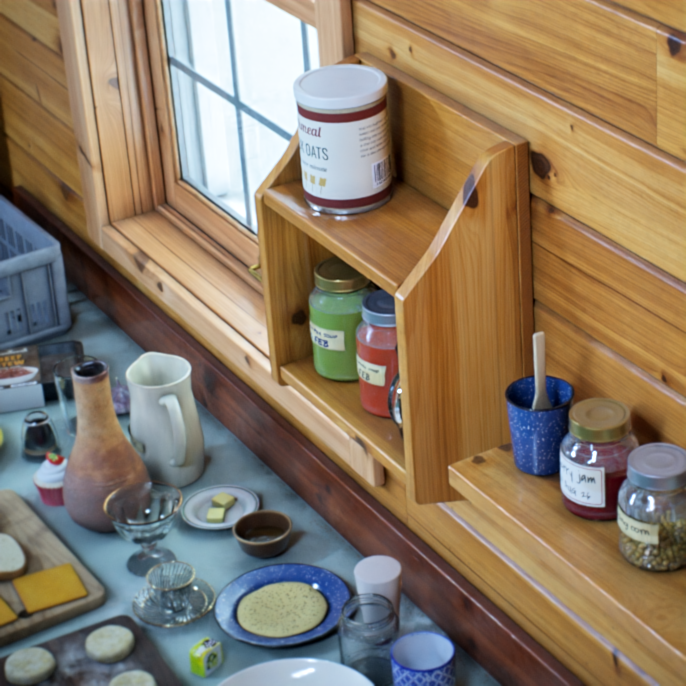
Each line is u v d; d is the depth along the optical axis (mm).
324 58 2509
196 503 2967
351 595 2763
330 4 2454
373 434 2367
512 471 2149
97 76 3322
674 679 2229
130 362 3386
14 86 3700
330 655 2648
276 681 2567
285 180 2433
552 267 2211
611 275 2111
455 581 2609
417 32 2329
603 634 2341
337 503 2869
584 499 2044
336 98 2278
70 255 3619
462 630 2624
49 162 3640
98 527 2902
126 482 2891
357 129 2299
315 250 2493
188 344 3222
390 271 2207
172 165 3398
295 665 2573
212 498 2965
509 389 2140
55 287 3436
